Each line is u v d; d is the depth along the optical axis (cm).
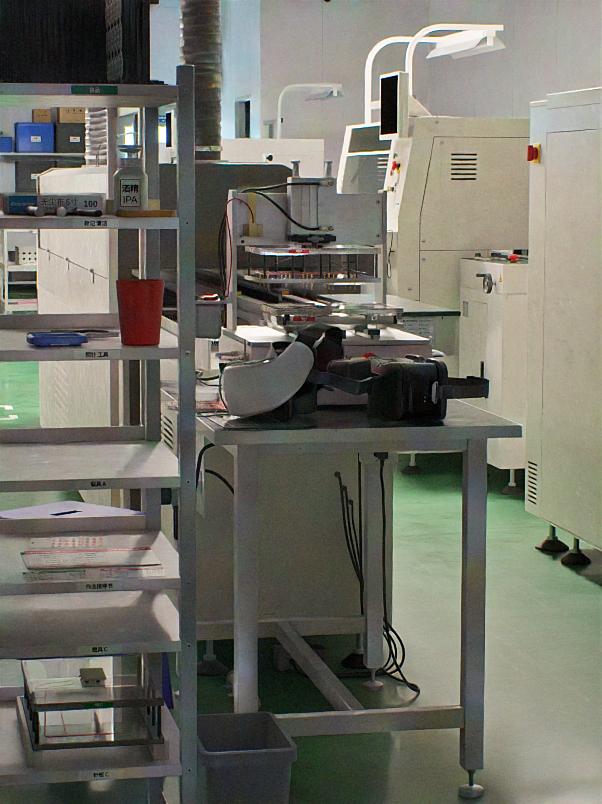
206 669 488.7
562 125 616.9
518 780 403.3
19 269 1644.6
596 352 590.7
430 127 810.0
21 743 323.1
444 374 384.4
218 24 606.9
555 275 626.4
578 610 564.0
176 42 2256.8
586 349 599.3
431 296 817.8
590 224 593.6
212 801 319.7
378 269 447.2
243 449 375.7
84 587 305.4
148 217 301.3
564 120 615.0
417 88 1960.3
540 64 1618.5
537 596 583.0
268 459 482.3
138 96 299.0
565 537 680.2
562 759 418.1
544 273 637.4
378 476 469.0
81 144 2191.7
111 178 532.9
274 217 437.6
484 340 784.2
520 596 582.9
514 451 766.9
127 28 337.4
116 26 319.5
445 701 464.7
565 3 1554.9
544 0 1605.3
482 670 390.0
